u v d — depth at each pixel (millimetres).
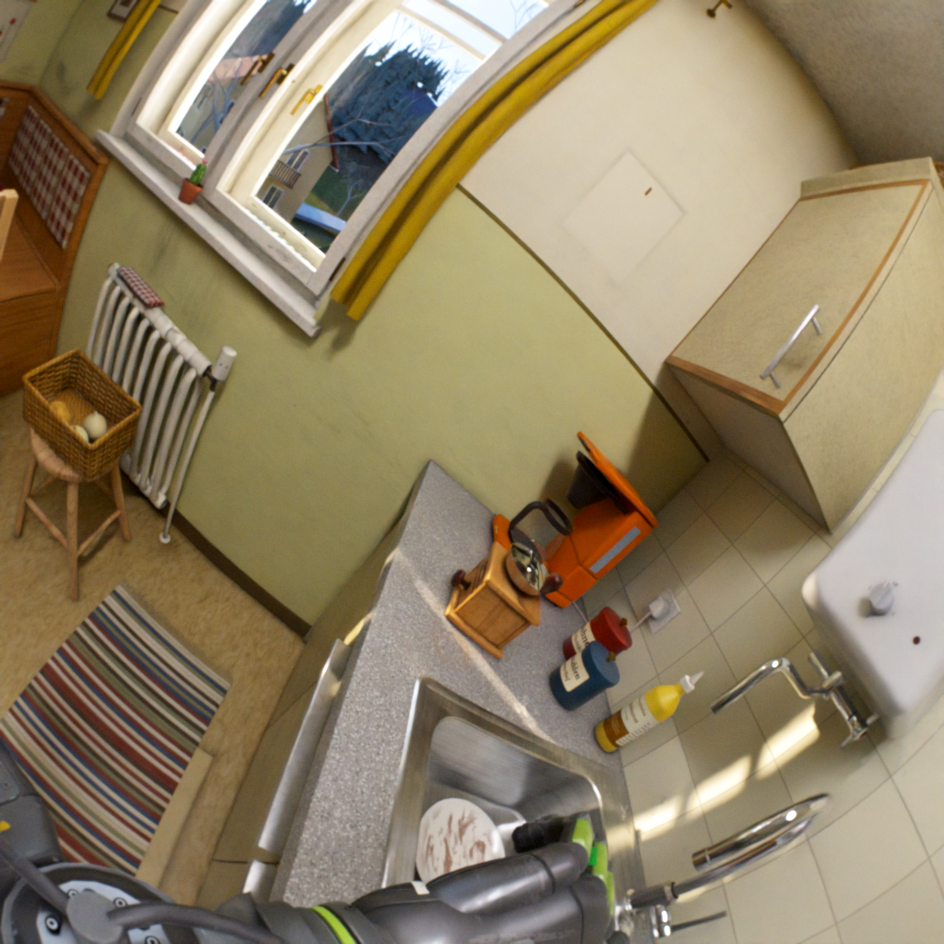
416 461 1033
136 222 769
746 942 200
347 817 277
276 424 1009
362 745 353
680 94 637
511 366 930
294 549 1167
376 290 788
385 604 543
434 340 914
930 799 132
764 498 749
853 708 288
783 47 499
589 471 825
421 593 621
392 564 620
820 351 442
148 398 858
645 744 626
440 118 744
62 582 679
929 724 201
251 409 994
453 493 980
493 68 684
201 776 692
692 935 268
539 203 783
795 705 428
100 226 756
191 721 781
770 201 714
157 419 882
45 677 482
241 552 1190
